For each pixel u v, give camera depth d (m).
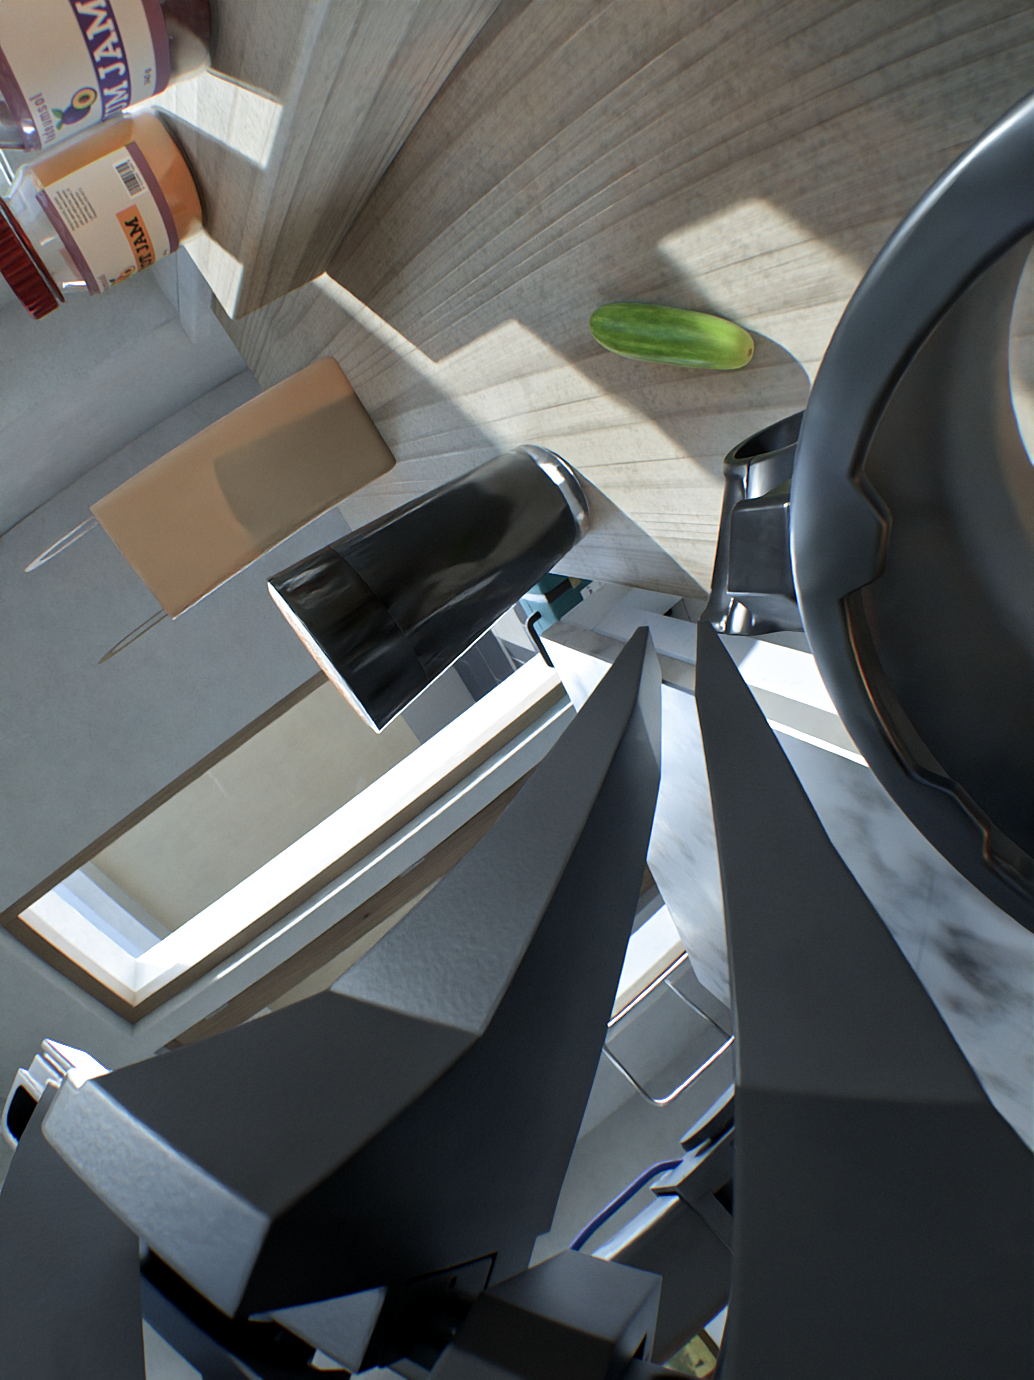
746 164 0.107
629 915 0.069
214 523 0.407
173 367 0.890
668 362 0.157
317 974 4.627
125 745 1.384
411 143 0.191
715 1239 0.174
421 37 0.120
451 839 1.902
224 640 1.424
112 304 0.635
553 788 0.059
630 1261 0.175
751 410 0.158
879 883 0.177
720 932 0.367
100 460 1.195
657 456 0.209
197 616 1.385
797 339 0.130
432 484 0.417
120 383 0.784
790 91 0.086
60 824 1.358
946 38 0.056
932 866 0.147
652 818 0.074
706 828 0.287
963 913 0.142
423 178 0.202
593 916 0.058
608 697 0.068
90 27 0.095
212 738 1.467
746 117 0.098
